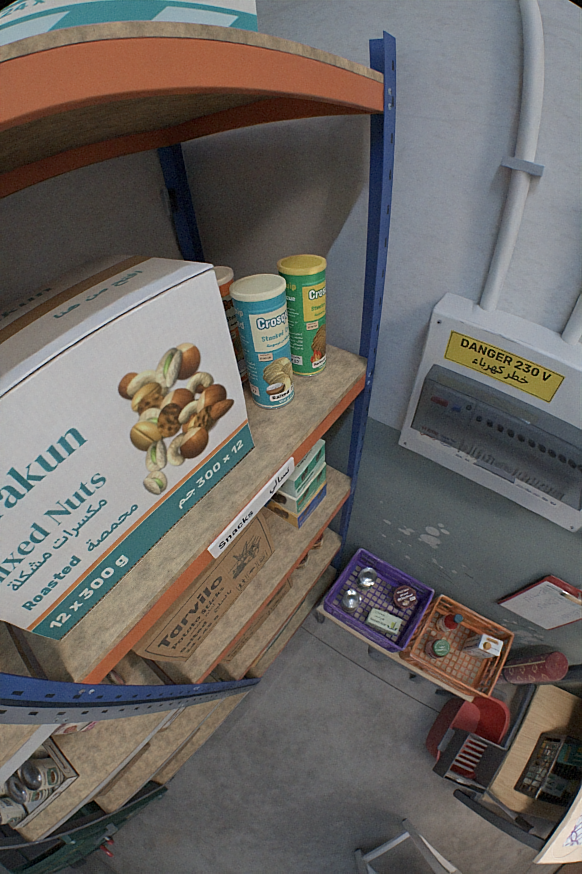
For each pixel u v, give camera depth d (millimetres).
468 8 119
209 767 1061
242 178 496
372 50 215
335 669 1369
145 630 341
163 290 234
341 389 537
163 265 277
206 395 332
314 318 476
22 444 189
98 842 461
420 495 822
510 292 375
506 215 293
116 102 186
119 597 329
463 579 963
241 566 641
